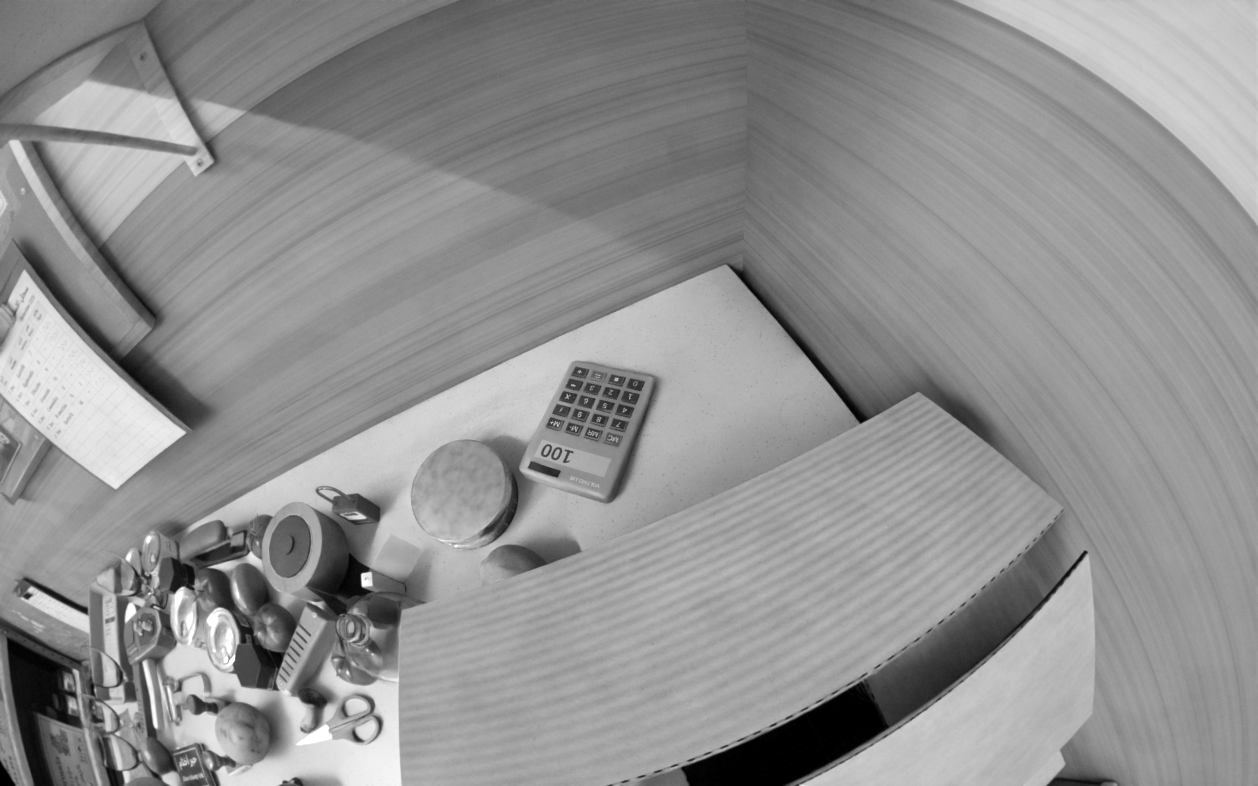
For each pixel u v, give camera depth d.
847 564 0.181
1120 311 0.159
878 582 0.168
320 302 0.381
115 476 0.303
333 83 0.252
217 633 0.336
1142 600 0.155
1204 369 0.105
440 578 0.411
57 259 0.152
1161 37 0.060
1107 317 0.170
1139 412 0.159
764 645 0.163
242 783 0.246
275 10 0.184
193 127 0.199
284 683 0.316
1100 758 0.158
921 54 0.216
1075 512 0.226
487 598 0.217
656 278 0.573
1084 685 0.120
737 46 0.374
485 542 0.420
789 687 0.144
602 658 0.176
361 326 0.425
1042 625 0.128
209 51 0.171
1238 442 0.081
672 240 0.537
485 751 0.144
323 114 0.265
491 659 0.185
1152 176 0.108
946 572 0.158
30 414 0.170
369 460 0.498
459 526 0.404
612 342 0.550
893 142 0.285
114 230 0.198
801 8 0.285
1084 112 0.132
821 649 0.153
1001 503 0.172
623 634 0.185
